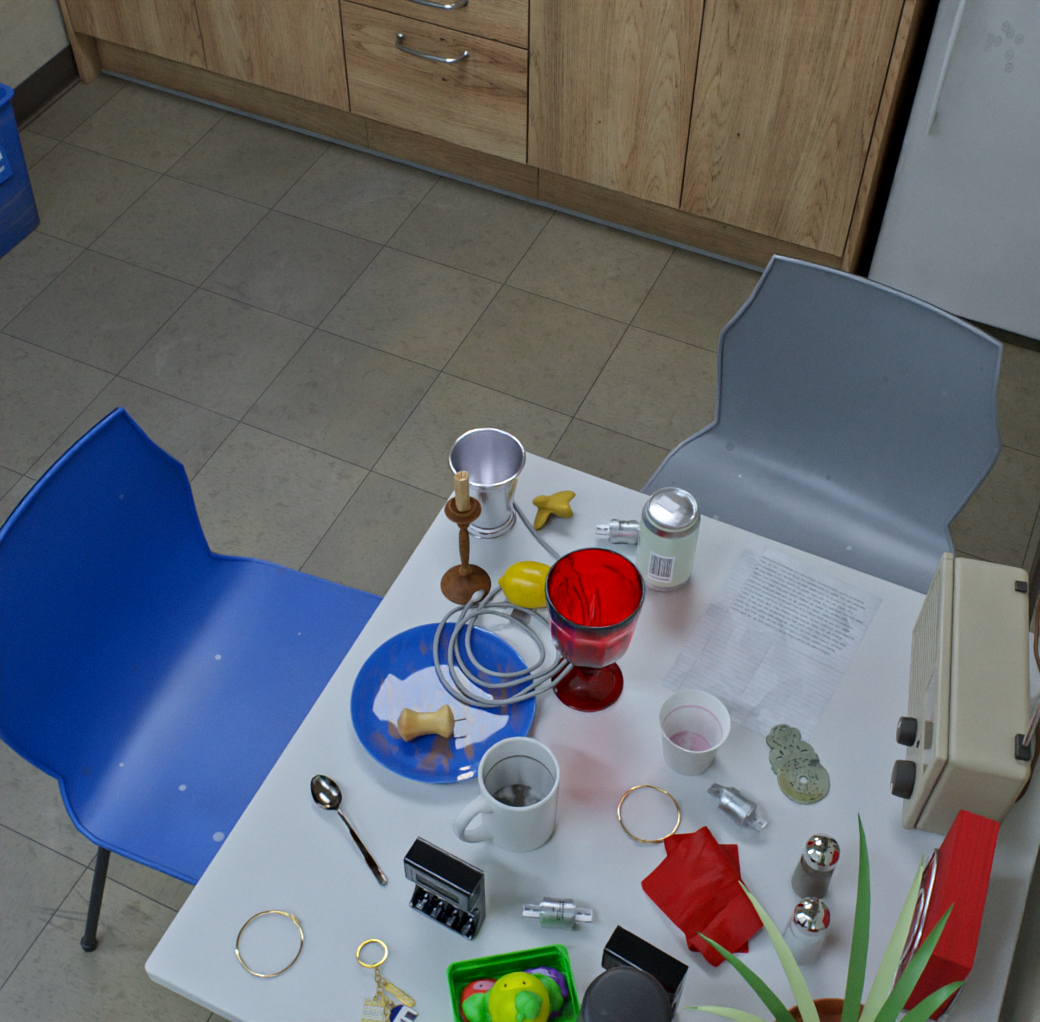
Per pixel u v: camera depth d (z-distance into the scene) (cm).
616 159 293.0
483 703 145.1
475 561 158.8
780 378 197.7
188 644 184.3
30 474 264.8
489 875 133.8
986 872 120.8
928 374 184.3
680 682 148.3
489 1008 117.7
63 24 340.2
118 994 200.1
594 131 290.4
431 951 128.9
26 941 205.1
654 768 141.6
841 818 138.1
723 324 294.3
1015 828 137.6
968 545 255.8
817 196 277.4
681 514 148.2
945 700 129.7
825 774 140.9
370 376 283.0
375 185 324.4
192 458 267.9
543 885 133.2
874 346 187.2
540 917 129.5
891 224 281.3
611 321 294.6
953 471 189.4
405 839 136.2
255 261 306.2
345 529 256.8
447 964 128.1
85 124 339.0
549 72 284.7
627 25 268.8
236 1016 124.9
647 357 287.5
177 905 209.0
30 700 161.1
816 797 139.3
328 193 322.2
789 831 137.2
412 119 310.3
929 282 287.2
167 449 269.4
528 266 306.0
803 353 193.4
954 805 131.1
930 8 264.2
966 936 117.1
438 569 158.0
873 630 153.0
